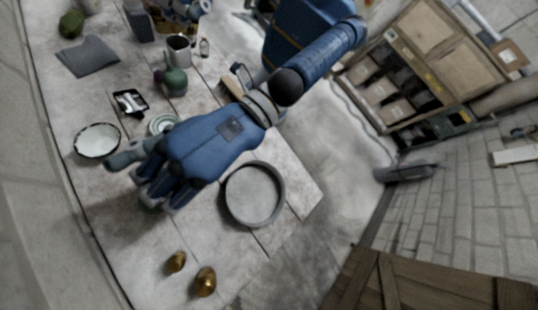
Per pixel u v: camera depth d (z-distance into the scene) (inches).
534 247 25.78
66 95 15.93
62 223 10.64
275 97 11.63
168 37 20.49
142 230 14.27
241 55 78.00
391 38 68.57
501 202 37.07
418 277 35.30
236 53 77.21
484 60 50.09
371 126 97.69
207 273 13.48
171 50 19.97
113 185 14.74
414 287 34.03
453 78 58.96
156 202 8.58
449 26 53.17
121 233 13.54
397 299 33.71
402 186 71.82
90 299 9.26
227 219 17.61
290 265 47.24
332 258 53.20
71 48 17.80
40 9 18.15
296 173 23.71
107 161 7.59
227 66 27.25
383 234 55.90
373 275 43.27
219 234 16.69
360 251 53.76
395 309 32.21
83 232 12.29
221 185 18.96
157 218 15.14
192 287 13.92
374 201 72.25
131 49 21.41
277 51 40.03
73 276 9.14
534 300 19.91
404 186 70.88
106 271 12.13
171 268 12.40
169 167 7.72
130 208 14.58
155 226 14.81
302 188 23.04
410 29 62.27
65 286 8.29
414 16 59.32
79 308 8.25
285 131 68.61
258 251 17.44
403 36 65.24
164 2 10.90
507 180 40.24
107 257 12.45
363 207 68.13
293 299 43.53
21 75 13.59
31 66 15.55
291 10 31.93
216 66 26.29
